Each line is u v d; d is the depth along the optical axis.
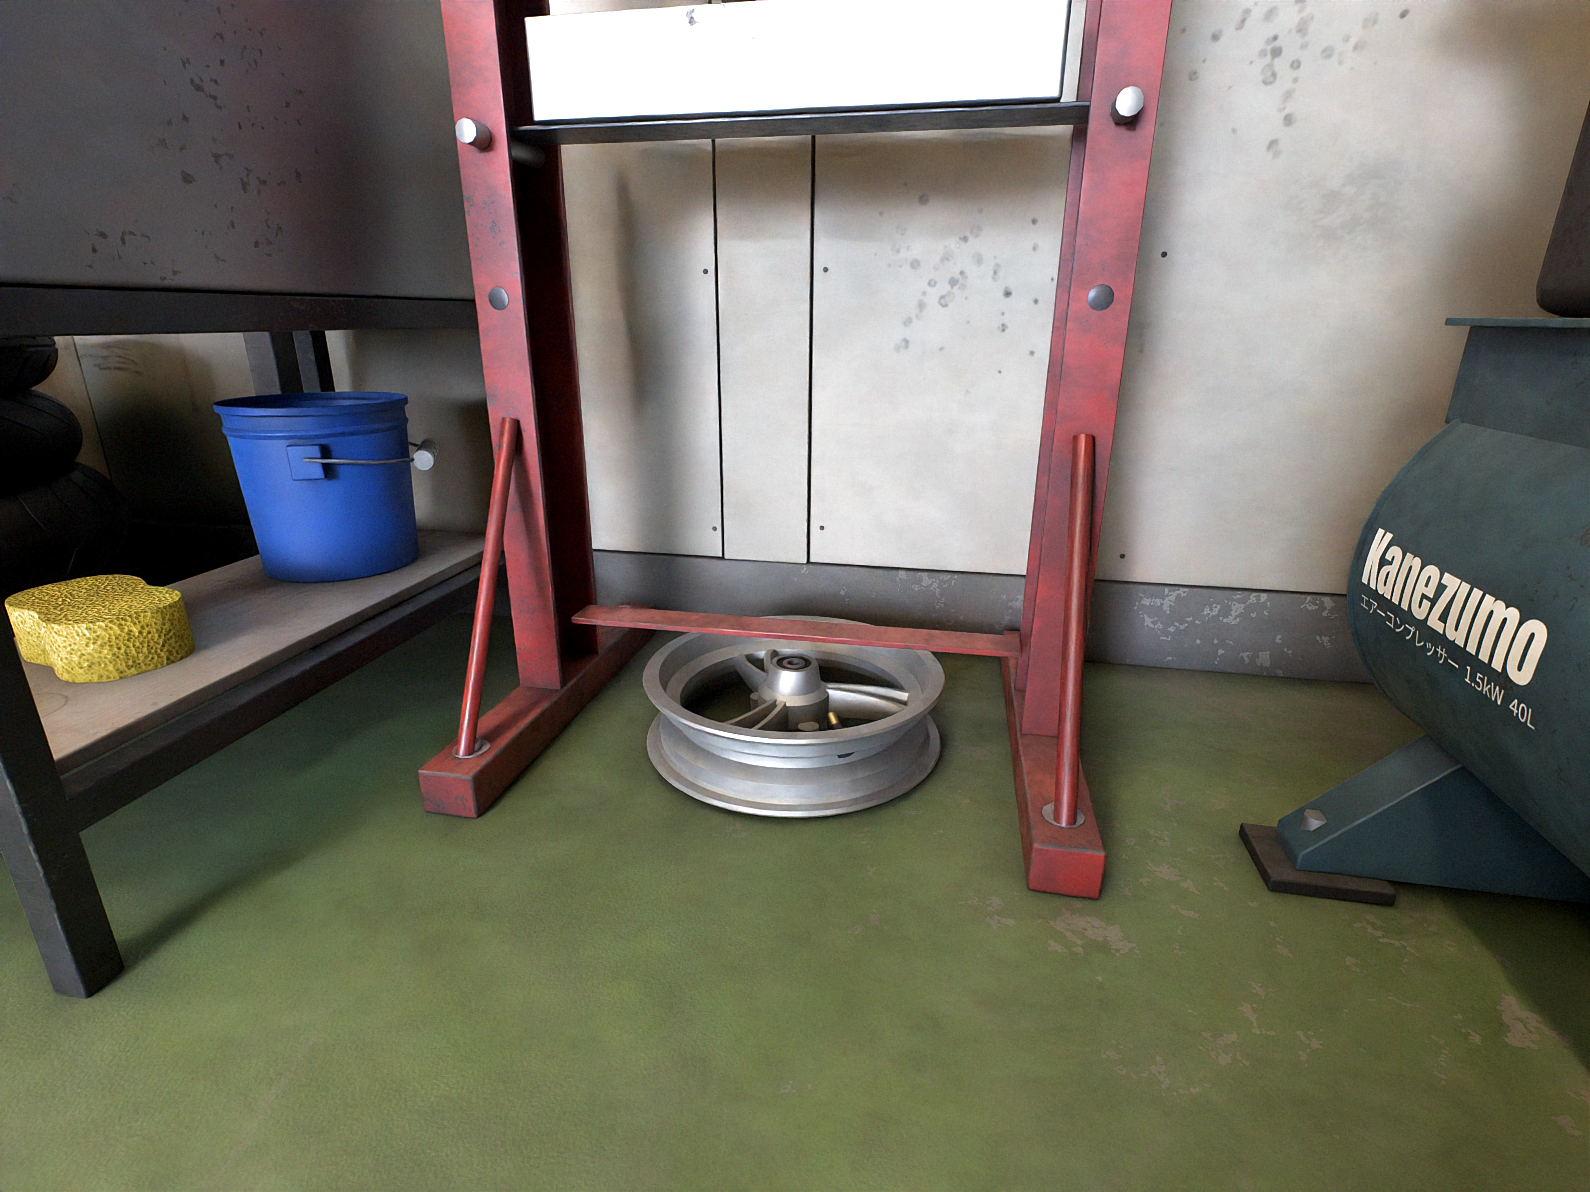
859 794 0.672
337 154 0.623
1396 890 0.580
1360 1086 0.432
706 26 0.591
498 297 0.679
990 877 0.592
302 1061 0.444
